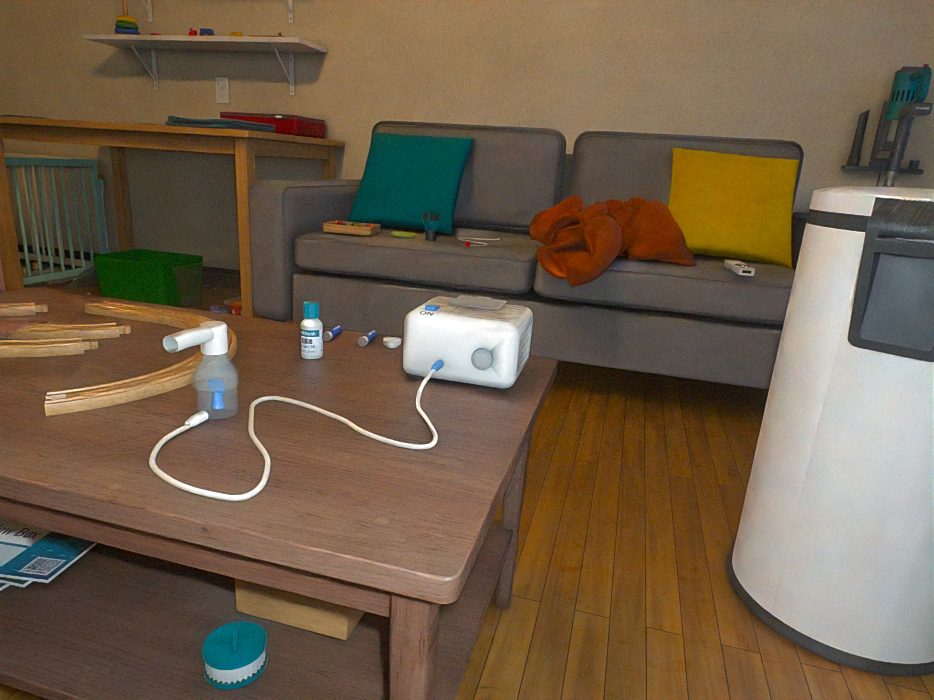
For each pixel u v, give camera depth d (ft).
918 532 2.819
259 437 2.004
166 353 2.756
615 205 6.235
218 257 10.464
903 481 2.783
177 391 2.336
